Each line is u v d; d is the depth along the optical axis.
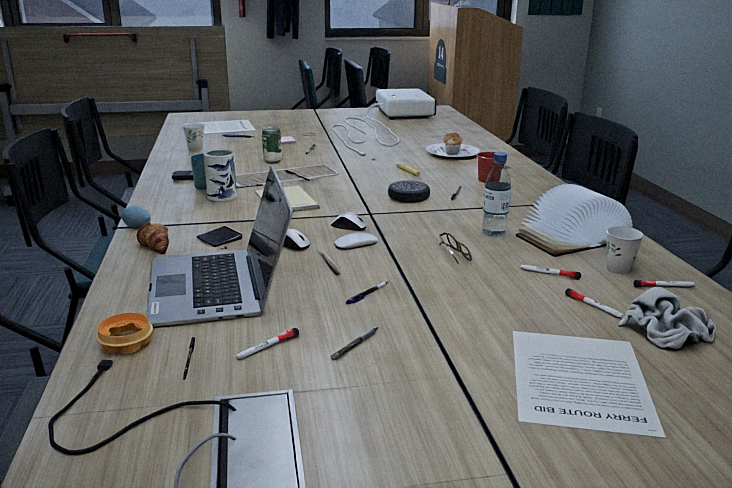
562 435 1.000
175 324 1.292
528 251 1.647
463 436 0.996
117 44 4.131
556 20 4.911
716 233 3.755
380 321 1.316
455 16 4.103
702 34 3.779
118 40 4.124
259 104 4.754
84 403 1.063
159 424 1.016
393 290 1.442
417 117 3.096
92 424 1.015
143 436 0.990
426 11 4.823
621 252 1.505
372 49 4.648
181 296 1.381
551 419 1.034
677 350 1.226
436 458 0.951
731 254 1.852
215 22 4.586
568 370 1.160
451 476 0.918
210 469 0.926
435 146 2.547
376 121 2.989
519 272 1.533
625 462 0.947
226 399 1.077
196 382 1.119
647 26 4.284
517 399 1.081
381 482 0.906
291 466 0.933
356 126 2.912
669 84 4.098
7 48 4.007
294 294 1.421
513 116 4.387
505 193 1.683
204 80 4.242
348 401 1.074
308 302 1.388
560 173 4.858
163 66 4.227
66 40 4.052
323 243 1.683
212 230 1.735
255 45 4.599
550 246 1.636
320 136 2.736
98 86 4.203
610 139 2.445
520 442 0.985
